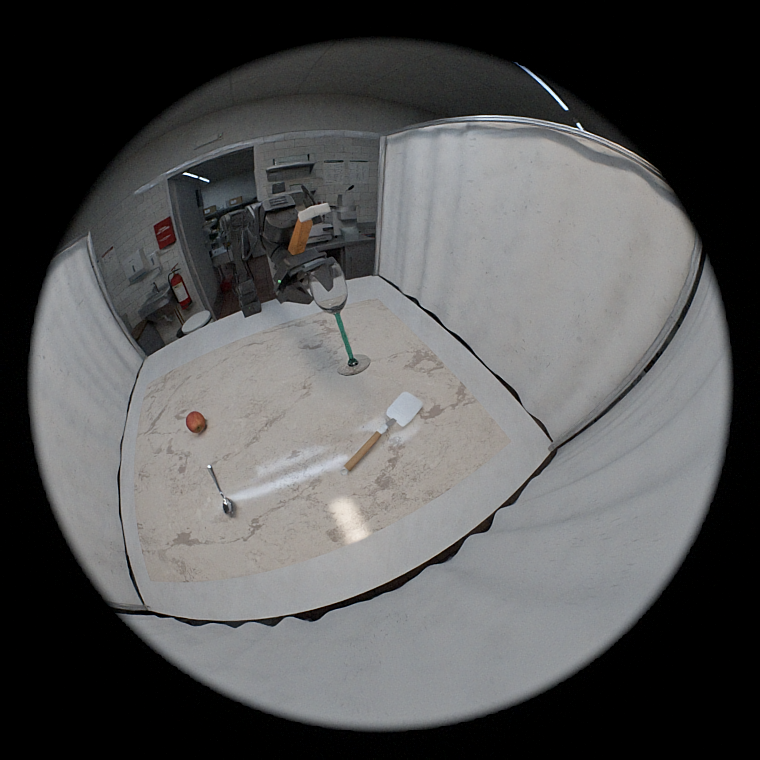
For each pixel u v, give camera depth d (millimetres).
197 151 525
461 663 51
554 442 536
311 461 517
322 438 561
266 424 574
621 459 146
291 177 1313
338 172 1462
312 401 635
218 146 624
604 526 92
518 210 386
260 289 2832
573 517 168
